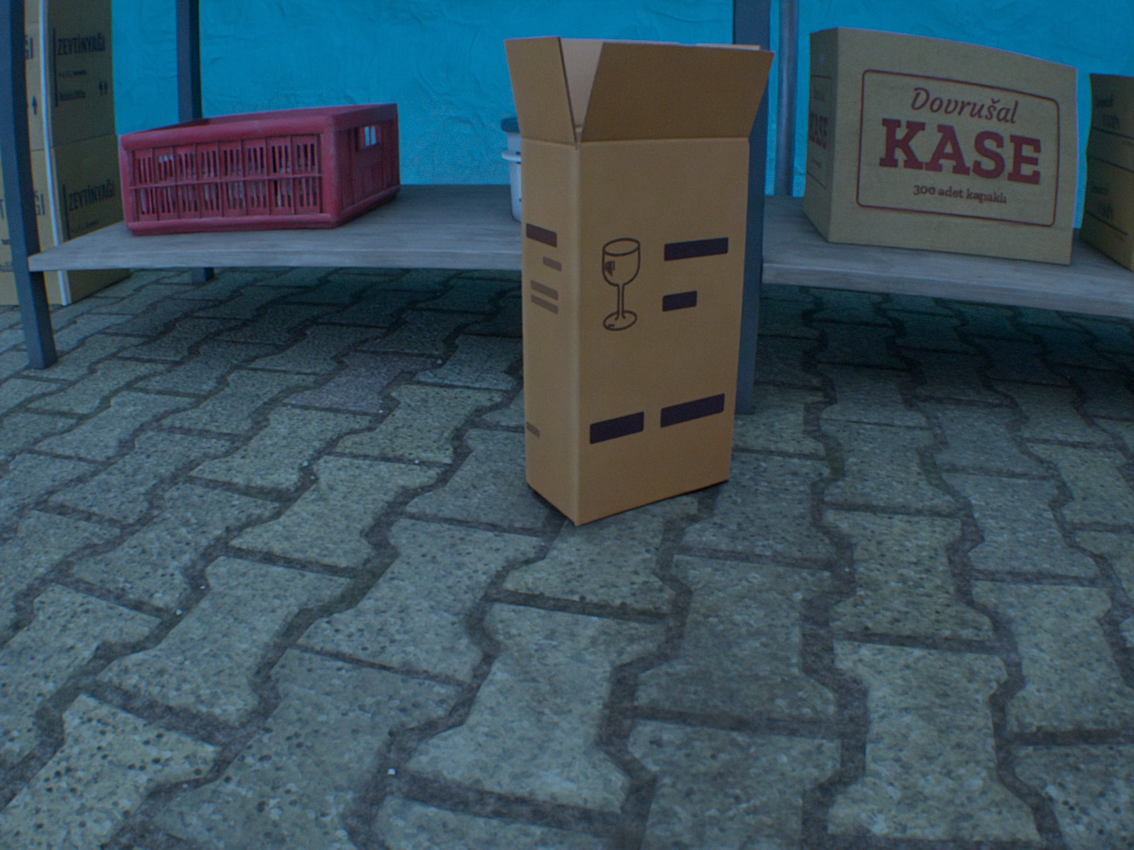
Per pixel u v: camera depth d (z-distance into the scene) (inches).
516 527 33.37
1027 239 43.56
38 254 47.49
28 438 39.98
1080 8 60.73
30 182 46.27
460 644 26.42
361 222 50.25
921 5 63.64
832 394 46.06
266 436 40.61
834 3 65.12
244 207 48.46
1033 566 29.61
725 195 31.46
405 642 26.42
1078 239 52.36
